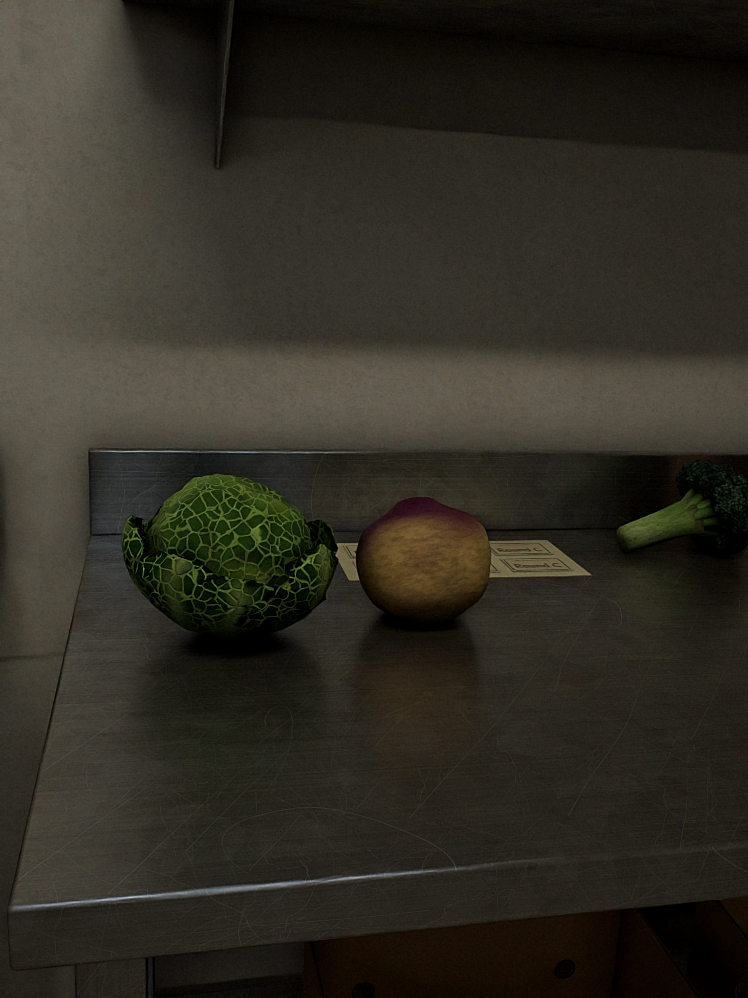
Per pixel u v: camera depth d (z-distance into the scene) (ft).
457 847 1.883
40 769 2.082
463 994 3.929
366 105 3.602
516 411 4.027
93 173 3.469
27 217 3.461
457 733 2.326
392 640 2.856
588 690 2.594
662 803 2.072
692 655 2.860
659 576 3.559
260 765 2.140
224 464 3.731
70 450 3.696
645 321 4.044
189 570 2.513
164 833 1.879
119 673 2.550
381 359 3.855
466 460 3.931
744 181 3.979
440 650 2.802
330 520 3.876
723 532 3.785
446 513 2.879
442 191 3.738
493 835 1.927
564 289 3.937
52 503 3.732
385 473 3.874
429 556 2.801
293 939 1.781
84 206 3.490
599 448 4.147
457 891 1.829
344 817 1.962
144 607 3.010
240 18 3.440
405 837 1.906
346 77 3.563
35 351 3.580
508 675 2.660
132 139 3.467
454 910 1.839
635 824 1.990
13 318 3.536
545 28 3.423
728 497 3.659
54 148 3.423
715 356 4.150
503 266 3.861
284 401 3.817
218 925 1.741
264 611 2.587
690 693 2.607
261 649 2.746
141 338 3.646
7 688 3.879
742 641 2.986
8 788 3.986
